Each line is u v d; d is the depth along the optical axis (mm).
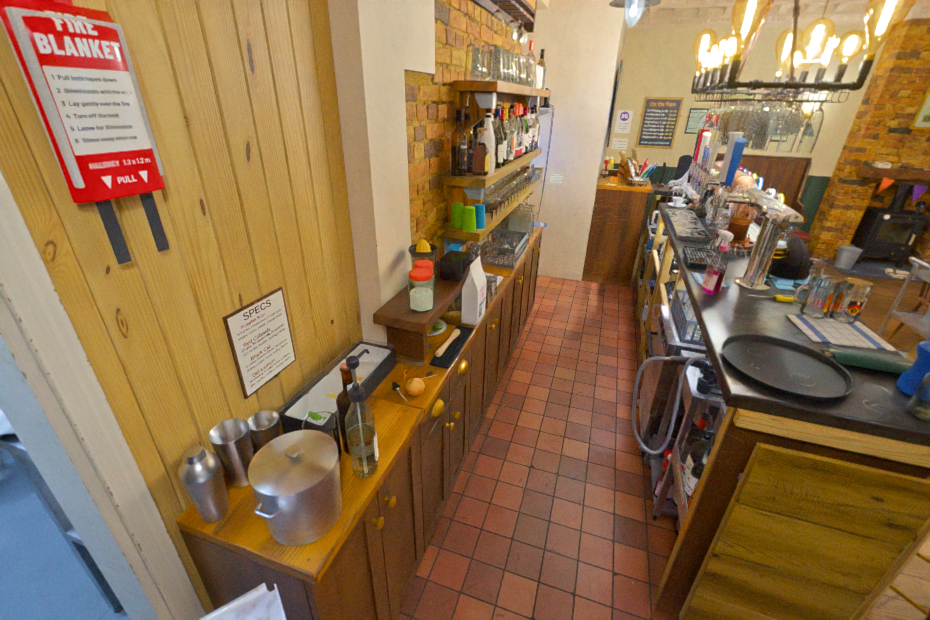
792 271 1991
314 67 1241
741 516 1279
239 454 1063
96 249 779
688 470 1670
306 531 955
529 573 1814
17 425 807
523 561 1860
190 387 1018
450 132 2076
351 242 1579
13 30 607
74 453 799
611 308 4182
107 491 858
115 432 851
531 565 1845
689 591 1592
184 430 1021
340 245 1515
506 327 2817
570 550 1911
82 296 770
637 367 3254
